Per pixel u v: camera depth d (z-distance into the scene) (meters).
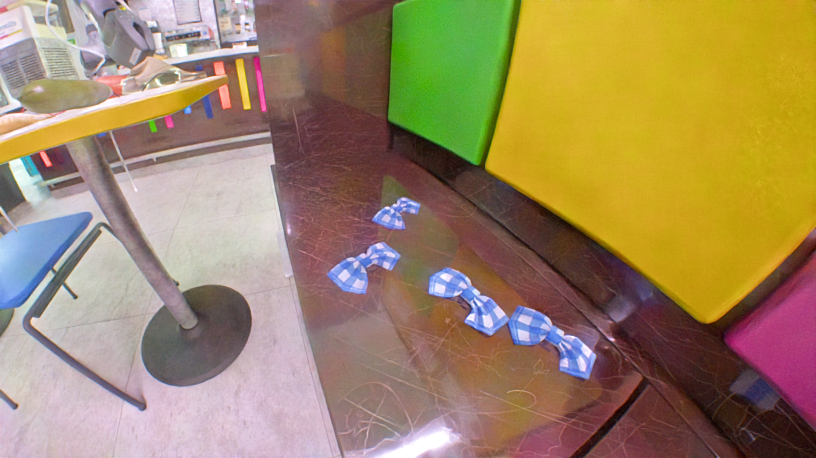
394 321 0.345
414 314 0.353
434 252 0.460
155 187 1.777
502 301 0.357
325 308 0.370
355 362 0.299
